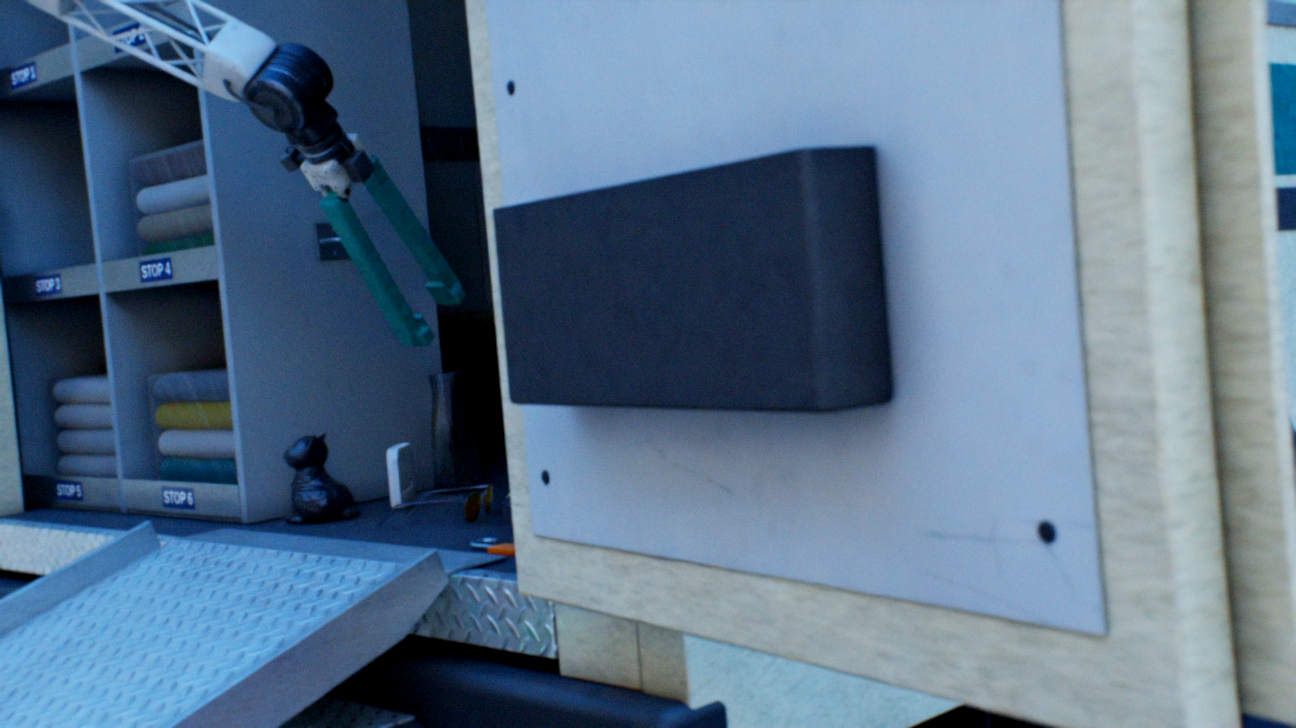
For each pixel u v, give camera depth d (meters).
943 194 0.997
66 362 3.021
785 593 1.179
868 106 1.048
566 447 1.427
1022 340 0.953
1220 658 0.905
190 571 2.079
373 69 2.566
